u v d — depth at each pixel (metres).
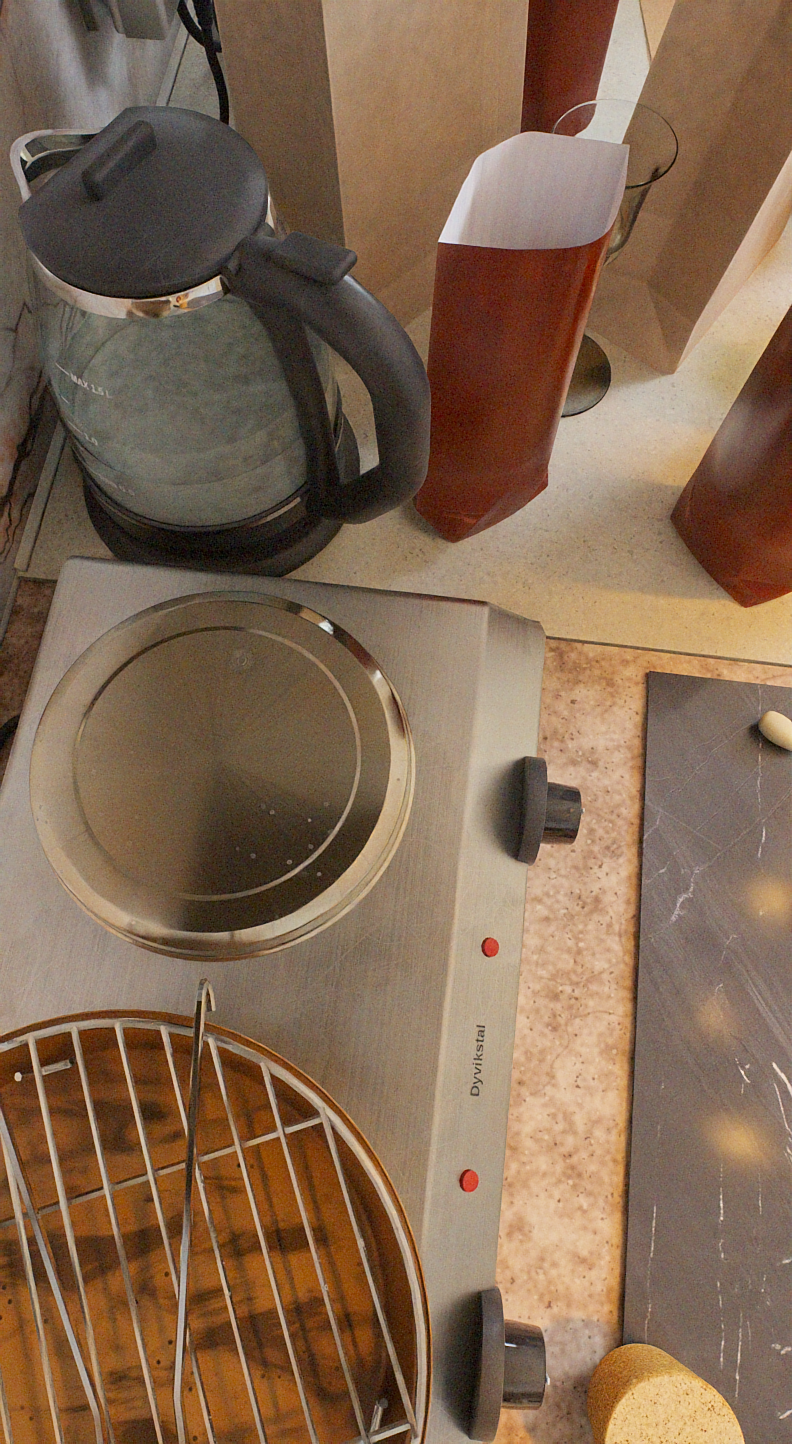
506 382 0.412
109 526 0.522
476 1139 0.391
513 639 0.467
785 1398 0.393
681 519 0.527
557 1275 0.413
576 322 0.384
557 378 0.418
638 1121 0.430
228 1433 0.326
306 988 0.400
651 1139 0.428
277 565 0.517
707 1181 0.422
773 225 0.580
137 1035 0.359
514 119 0.525
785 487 0.428
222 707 0.421
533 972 0.459
